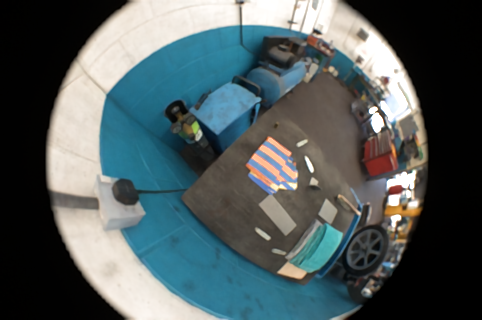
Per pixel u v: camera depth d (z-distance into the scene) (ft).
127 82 0.986
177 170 2.325
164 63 1.350
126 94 1.143
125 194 0.347
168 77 1.717
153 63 1.155
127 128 1.178
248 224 1.132
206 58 2.000
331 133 4.679
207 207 1.180
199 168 4.124
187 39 1.192
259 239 1.078
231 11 0.899
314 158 1.345
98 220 0.170
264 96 3.470
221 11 0.823
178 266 0.423
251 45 2.416
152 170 1.233
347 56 3.802
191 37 1.200
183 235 0.782
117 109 1.045
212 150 3.455
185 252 0.603
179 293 0.224
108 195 0.265
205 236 1.055
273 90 3.130
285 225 1.106
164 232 0.617
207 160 3.659
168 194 1.176
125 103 1.251
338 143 4.527
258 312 0.248
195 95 2.834
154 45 0.829
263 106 4.949
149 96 1.681
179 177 2.078
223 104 2.322
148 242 0.408
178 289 0.247
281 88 3.152
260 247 1.046
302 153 1.362
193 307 0.171
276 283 0.798
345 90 6.505
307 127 4.696
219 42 1.746
